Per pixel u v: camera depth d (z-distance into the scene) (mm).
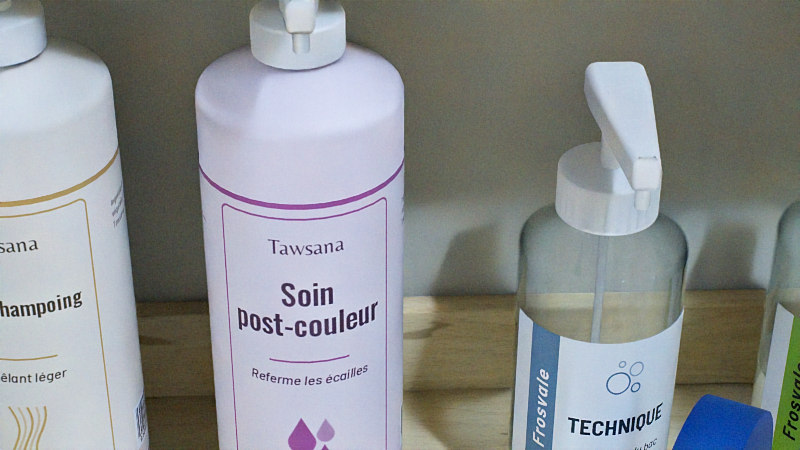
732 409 613
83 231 636
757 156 765
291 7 532
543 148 758
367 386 672
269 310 642
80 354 662
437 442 781
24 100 606
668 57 735
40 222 622
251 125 601
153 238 775
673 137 758
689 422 600
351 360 660
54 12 709
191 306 789
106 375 678
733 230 788
